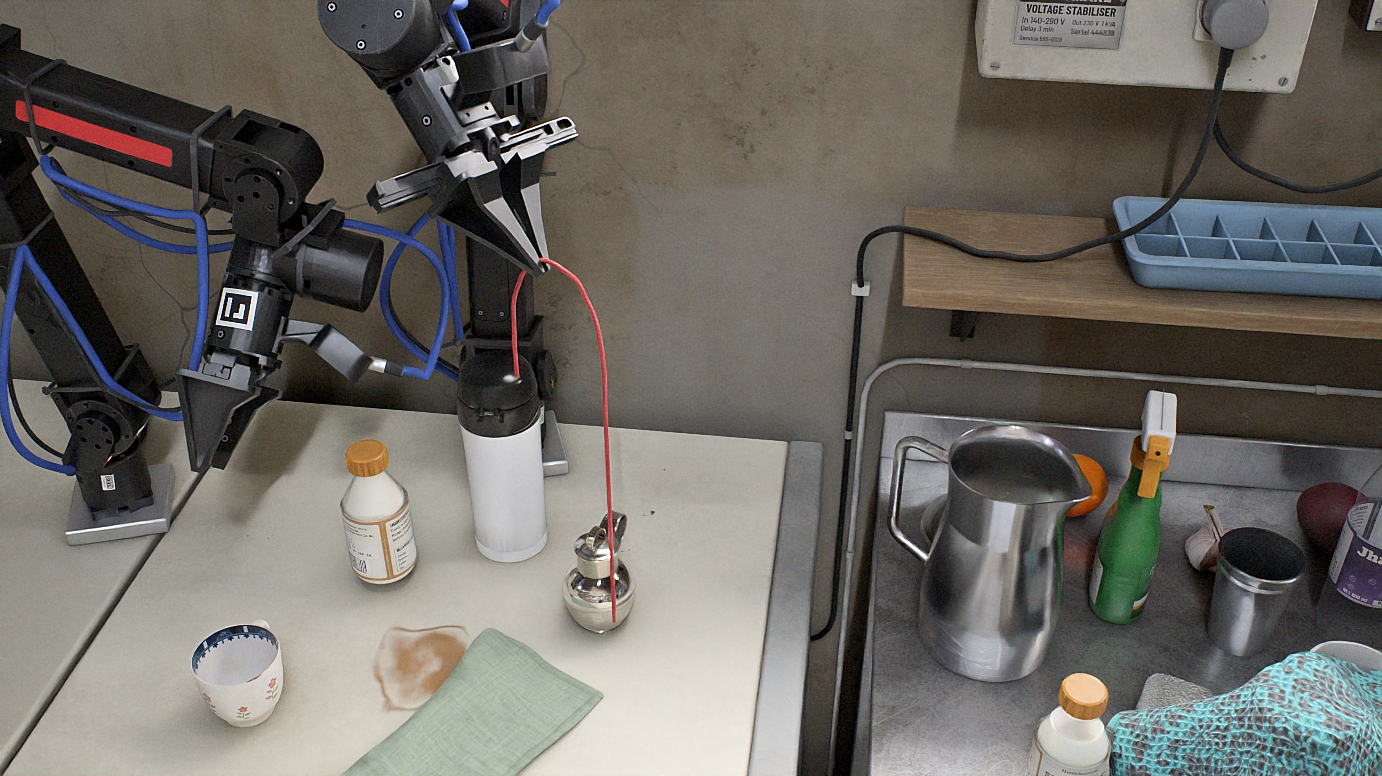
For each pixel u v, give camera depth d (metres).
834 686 1.715
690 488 1.339
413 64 0.900
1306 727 0.971
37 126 1.054
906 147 1.294
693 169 1.336
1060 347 1.395
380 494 1.168
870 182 1.319
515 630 1.182
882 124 1.284
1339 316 1.151
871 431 1.486
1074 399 1.429
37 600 1.211
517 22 1.148
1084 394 1.423
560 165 1.353
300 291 1.114
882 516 1.403
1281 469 1.423
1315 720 0.974
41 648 1.163
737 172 1.332
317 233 1.089
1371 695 1.073
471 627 1.185
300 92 1.345
